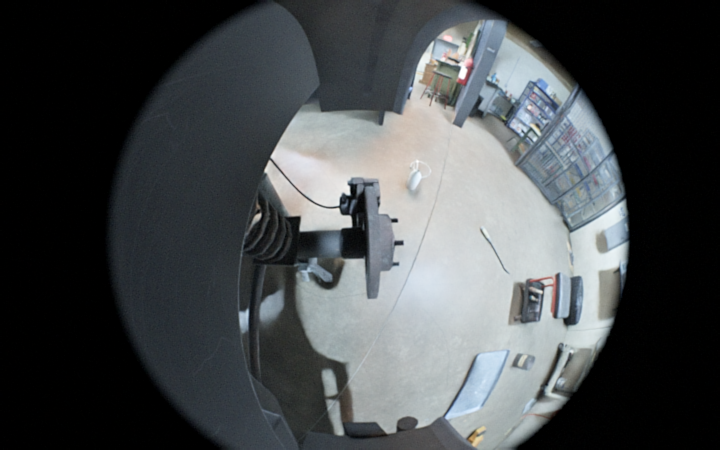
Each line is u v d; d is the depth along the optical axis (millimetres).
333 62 237
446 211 923
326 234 380
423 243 839
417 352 625
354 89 368
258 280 398
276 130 175
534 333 574
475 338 637
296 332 640
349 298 724
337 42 153
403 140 1164
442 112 1553
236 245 121
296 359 580
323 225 851
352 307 708
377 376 571
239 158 112
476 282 765
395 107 448
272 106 142
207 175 73
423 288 752
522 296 716
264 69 80
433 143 1188
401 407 474
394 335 662
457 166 1097
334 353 614
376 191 368
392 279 765
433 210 919
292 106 203
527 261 820
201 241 73
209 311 68
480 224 907
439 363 593
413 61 219
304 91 233
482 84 696
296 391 490
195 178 60
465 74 784
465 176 1062
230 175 104
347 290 737
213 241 88
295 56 125
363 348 633
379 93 388
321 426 372
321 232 385
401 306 718
